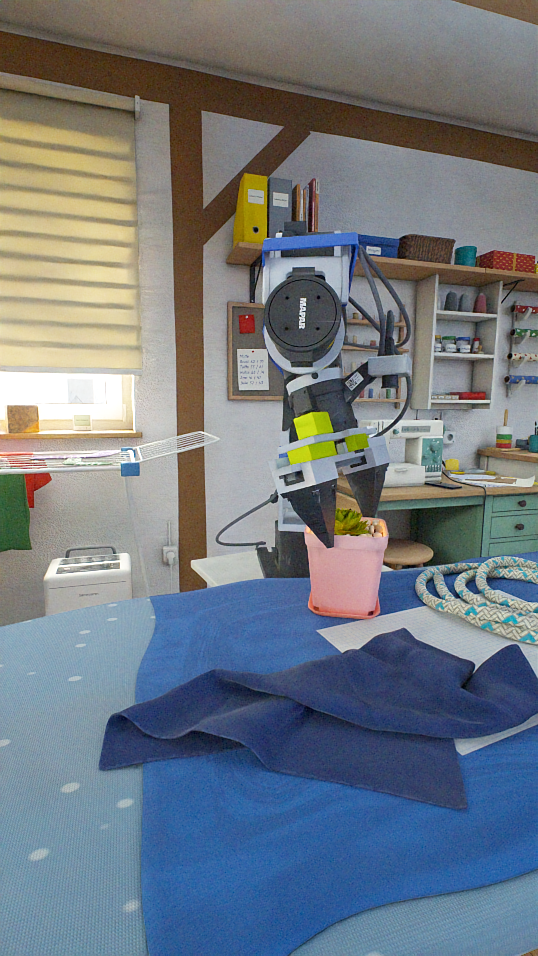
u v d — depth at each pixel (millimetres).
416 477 2041
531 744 286
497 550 2078
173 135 1954
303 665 328
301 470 403
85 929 186
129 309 1990
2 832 227
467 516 2141
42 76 1794
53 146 1828
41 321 1902
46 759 273
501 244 2481
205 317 2104
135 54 1872
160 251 2009
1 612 2046
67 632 424
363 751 278
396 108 2209
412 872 207
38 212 1845
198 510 2227
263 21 1722
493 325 2395
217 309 2113
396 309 2365
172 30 1766
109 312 1969
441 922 190
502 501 2045
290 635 419
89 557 1828
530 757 275
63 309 1918
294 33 1776
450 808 240
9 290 1855
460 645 403
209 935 182
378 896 197
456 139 2317
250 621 445
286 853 215
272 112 2052
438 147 2296
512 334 2533
